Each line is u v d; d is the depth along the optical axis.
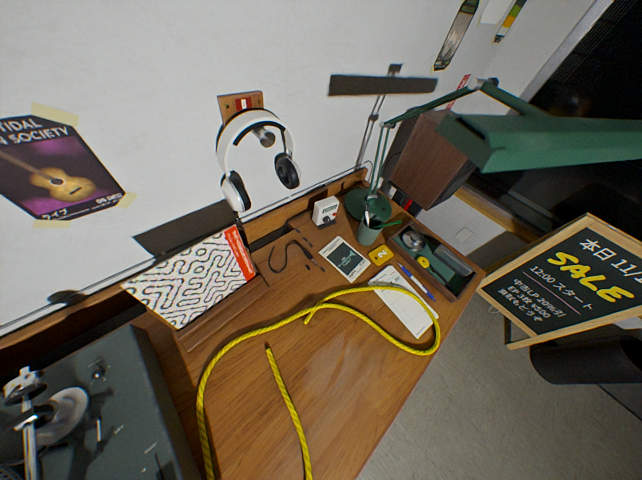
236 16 0.285
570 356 1.145
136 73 0.258
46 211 0.287
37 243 0.304
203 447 0.333
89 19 0.211
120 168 0.312
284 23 0.328
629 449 1.116
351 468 0.349
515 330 1.452
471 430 1.072
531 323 1.215
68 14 0.201
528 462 1.025
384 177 1.082
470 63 0.862
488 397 1.176
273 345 0.444
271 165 0.510
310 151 0.570
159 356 0.404
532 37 0.889
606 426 1.169
